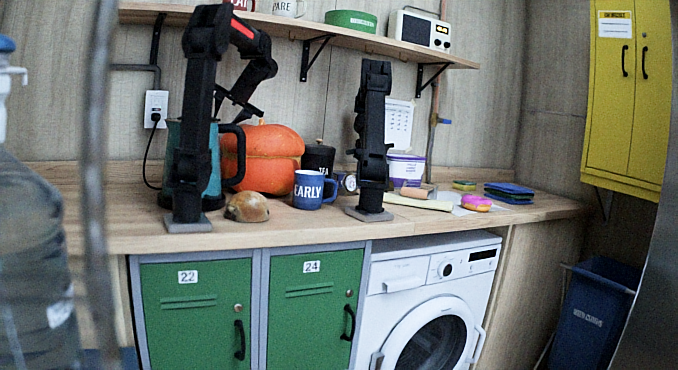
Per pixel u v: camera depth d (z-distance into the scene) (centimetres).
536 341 166.4
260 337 92.8
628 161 121.6
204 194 94.1
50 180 103.1
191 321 83.4
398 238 123.7
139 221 81.1
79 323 24.4
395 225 101.2
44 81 96.9
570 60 168.3
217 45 74.7
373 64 116.5
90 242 31.4
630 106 118.5
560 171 179.5
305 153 127.2
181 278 80.3
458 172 182.7
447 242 123.8
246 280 87.8
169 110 119.6
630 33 113.2
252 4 115.2
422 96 165.5
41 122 99.3
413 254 114.7
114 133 112.5
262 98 133.7
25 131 97.1
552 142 183.0
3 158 94.6
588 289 133.3
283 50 133.0
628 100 119.0
